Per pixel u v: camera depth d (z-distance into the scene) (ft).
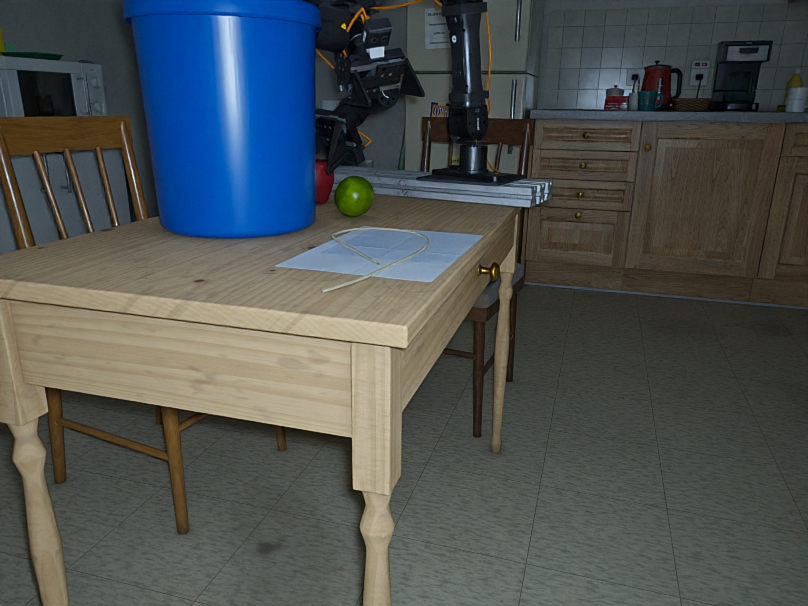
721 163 9.709
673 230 10.178
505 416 6.549
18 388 2.701
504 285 5.373
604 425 6.398
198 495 5.186
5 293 2.431
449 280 2.513
